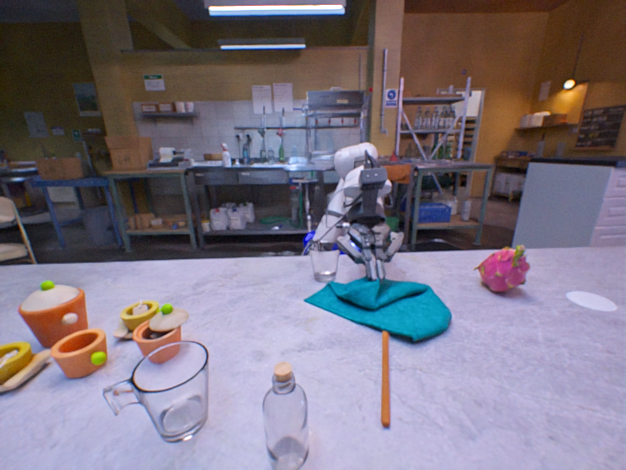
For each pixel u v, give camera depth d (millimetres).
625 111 3789
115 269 687
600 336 418
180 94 3260
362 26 4172
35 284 616
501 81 5322
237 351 400
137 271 673
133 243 3329
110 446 274
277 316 482
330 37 5054
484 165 2816
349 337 426
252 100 3293
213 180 2821
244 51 3138
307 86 3257
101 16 2916
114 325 465
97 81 3099
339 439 277
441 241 2131
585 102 4364
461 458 258
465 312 484
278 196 3647
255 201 3663
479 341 412
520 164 5009
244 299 539
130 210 3551
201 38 5025
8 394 335
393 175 2770
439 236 3389
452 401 316
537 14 4999
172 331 379
